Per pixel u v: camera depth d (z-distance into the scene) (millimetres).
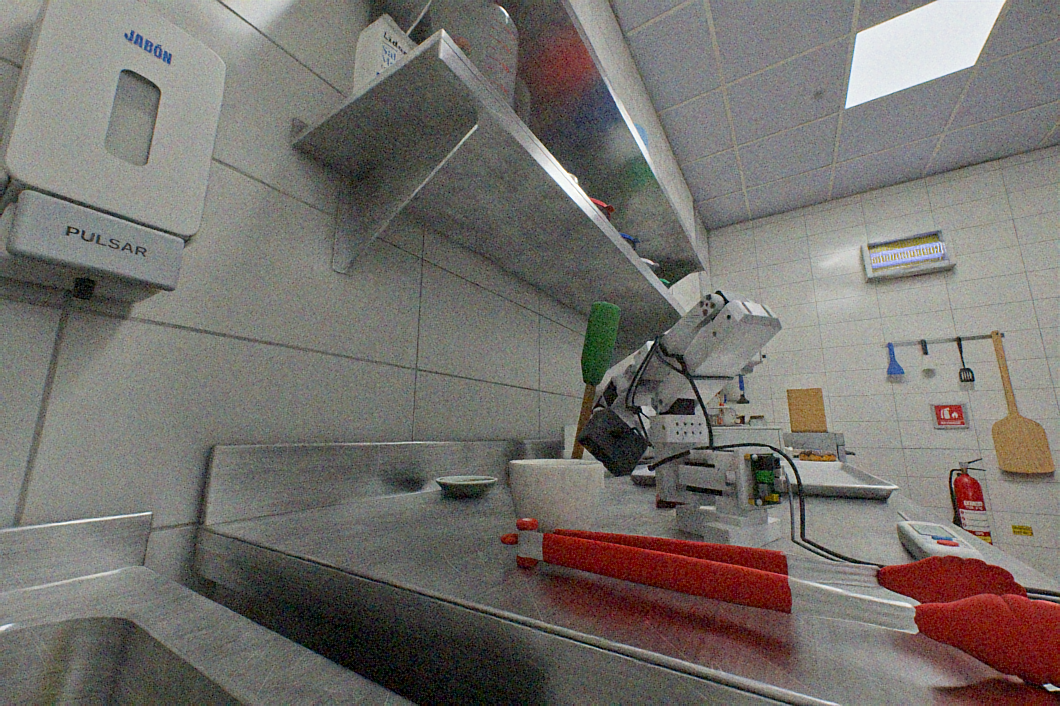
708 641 182
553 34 741
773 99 2455
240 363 467
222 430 446
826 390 3300
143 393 394
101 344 374
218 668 209
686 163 3028
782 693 147
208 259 451
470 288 832
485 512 484
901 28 2026
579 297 1134
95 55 317
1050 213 2788
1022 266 2819
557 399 1096
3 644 253
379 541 351
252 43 514
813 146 2855
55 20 300
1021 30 2035
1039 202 2825
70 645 270
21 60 350
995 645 155
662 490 423
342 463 540
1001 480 2713
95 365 369
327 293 566
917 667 161
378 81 444
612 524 420
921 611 168
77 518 347
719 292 381
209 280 450
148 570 355
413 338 690
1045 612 150
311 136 524
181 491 411
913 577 214
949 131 2706
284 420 502
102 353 373
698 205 3586
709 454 379
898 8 1931
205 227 452
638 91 2215
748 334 359
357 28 656
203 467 428
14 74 346
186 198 357
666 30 2038
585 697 183
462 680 219
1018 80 2321
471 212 702
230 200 475
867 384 3167
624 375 497
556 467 319
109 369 376
